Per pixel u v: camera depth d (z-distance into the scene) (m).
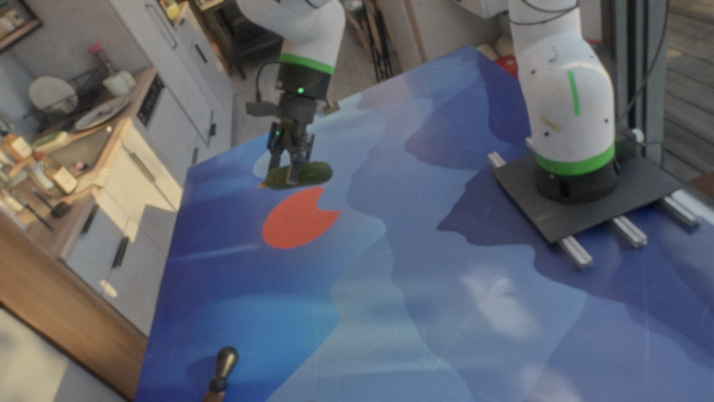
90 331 1.333
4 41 1.954
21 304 1.231
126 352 1.408
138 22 2.590
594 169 0.814
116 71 2.430
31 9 2.256
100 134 1.973
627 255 0.767
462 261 0.882
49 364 1.294
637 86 1.579
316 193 1.237
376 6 2.864
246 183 1.416
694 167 1.867
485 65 1.443
